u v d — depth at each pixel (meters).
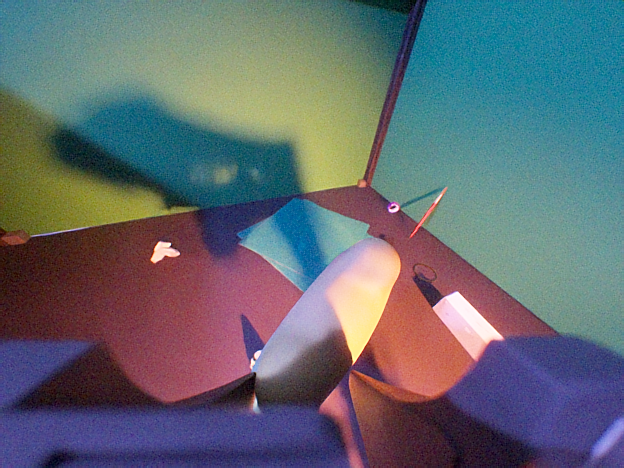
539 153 0.407
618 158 0.326
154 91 0.449
